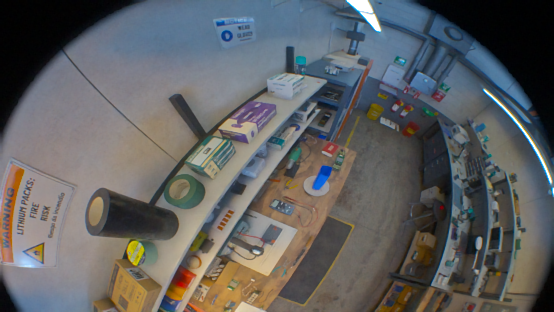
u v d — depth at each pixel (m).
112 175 0.320
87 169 0.227
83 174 0.220
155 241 0.470
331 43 0.781
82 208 0.249
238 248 1.149
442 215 1.403
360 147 2.411
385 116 2.556
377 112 2.356
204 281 0.968
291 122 0.999
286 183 1.292
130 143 0.324
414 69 0.966
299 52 0.626
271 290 1.052
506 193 0.511
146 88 0.236
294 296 1.802
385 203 2.113
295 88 0.582
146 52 0.125
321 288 1.826
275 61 0.566
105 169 0.287
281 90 0.591
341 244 1.974
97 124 0.186
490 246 0.567
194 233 0.475
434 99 1.343
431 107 1.563
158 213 0.390
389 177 2.232
